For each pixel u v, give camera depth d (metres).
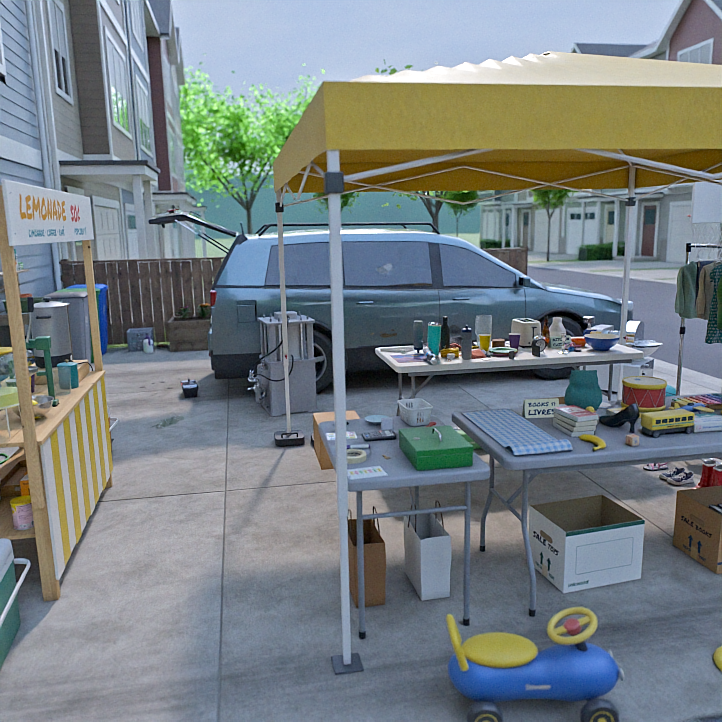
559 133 2.356
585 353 4.851
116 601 3.124
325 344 6.745
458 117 2.282
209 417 6.130
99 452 4.138
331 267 2.321
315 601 3.088
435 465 2.673
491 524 3.836
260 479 4.596
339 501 2.487
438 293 6.883
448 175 5.234
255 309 6.669
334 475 4.640
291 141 3.404
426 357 4.641
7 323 6.960
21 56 8.529
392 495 4.277
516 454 2.747
